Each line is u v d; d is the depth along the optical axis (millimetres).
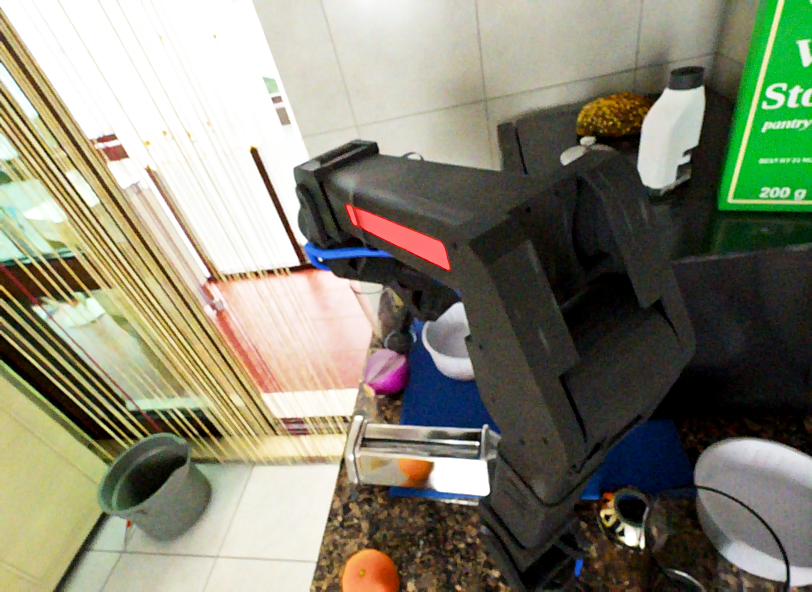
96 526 1684
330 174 318
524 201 169
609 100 609
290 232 2664
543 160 606
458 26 722
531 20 704
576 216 199
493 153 850
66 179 1150
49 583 1438
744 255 381
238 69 2029
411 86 791
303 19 744
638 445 535
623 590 430
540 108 787
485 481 508
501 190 197
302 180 354
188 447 1586
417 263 246
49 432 1485
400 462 543
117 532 1652
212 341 1530
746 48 621
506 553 377
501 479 314
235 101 2071
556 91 766
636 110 587
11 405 1381
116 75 2095
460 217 189
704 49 700
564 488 244
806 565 408
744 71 386
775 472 463
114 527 1672
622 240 177
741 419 532
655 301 202
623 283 213
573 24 701
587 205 201
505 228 160
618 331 185
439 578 475
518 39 723
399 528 526
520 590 381
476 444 535
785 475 455
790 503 449
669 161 452
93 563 1577
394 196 237
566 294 203
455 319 741
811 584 401
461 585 465
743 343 443
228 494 1668
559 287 197
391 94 804
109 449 1953
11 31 961
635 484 500
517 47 731
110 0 1909
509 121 808
